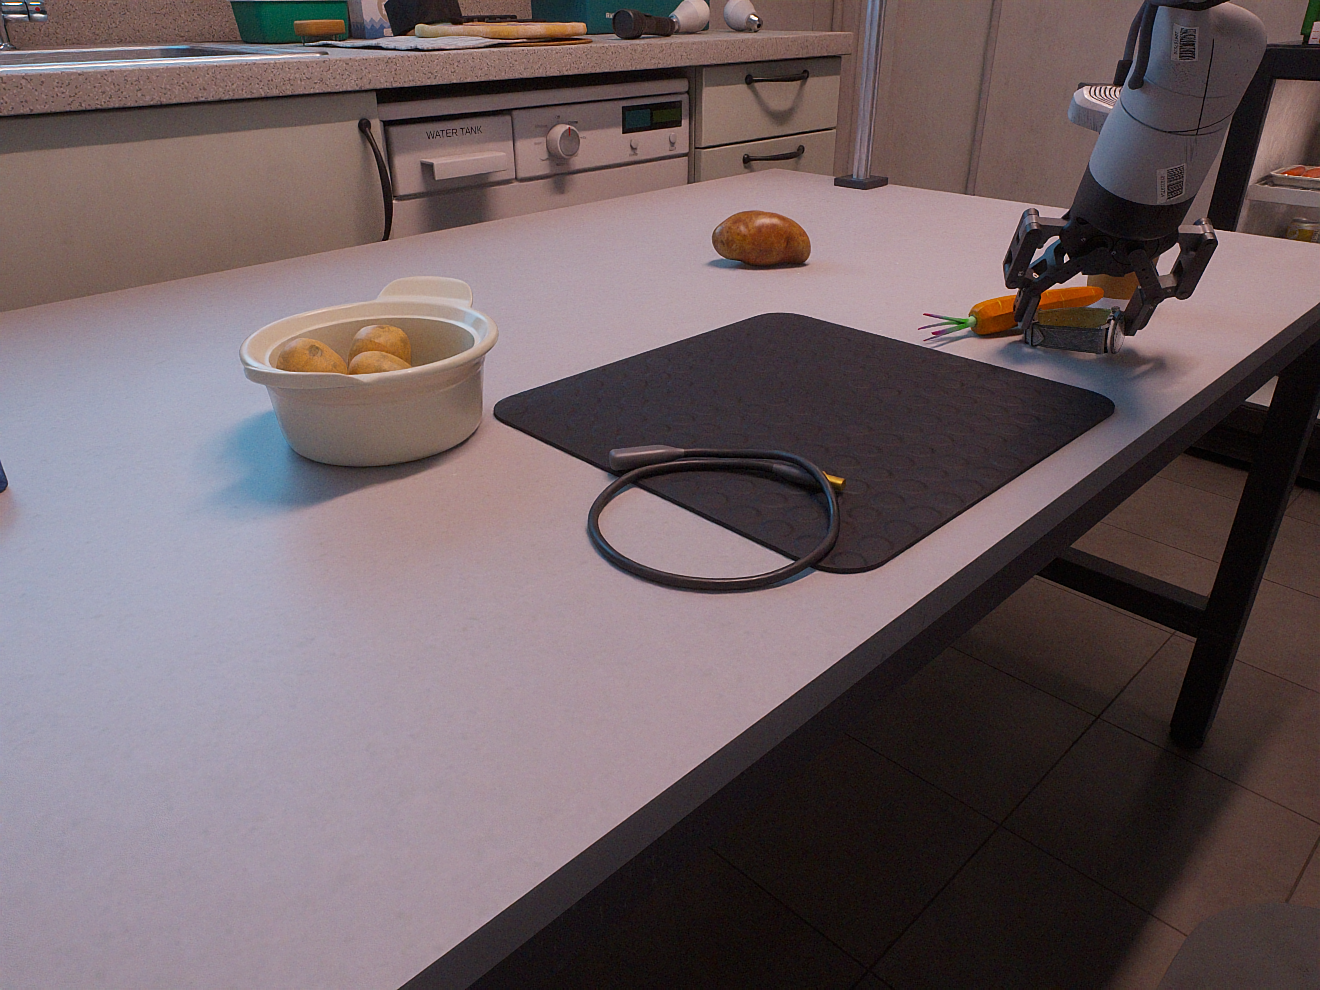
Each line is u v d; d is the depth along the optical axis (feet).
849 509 1.767
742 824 4.123
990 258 3.480
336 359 1.950
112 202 3.419
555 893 1.066
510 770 1.190
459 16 4.952
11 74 3.046
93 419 2.198
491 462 1.980
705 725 1.261
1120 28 8.173
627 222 4.078
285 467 1.965
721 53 5.164
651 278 3.265
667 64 4.924
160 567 1.622
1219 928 2.526
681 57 4.975
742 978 3.476
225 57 3.646
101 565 1.629
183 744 1.236
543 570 1.605
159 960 0.958
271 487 1.885
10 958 0.961
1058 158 8.893
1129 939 3.609
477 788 1.163
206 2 5.111
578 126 4.844
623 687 1.332
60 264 3.369
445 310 2.223
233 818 1.124
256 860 1.068
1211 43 1.843
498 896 1.023
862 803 4.225
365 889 1.033
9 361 2.556
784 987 3.444
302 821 1.119
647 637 1.435
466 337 2.158
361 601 1.526
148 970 0.948
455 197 4.497
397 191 4.274
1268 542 3.968
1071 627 5.388
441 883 1.039
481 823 1.114
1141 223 2.165
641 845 1.163
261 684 1.343
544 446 2.049
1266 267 3.339
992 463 1.936
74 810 1.136
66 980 0.939
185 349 2.634
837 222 4.049
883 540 1.666
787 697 1.310
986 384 2.328
